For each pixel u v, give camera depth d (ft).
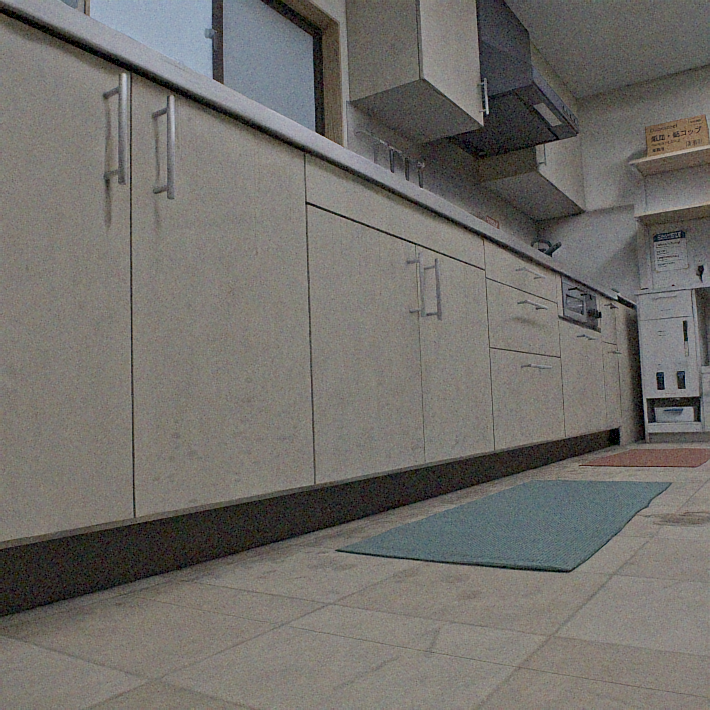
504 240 7.703
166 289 3.597
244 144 4.203
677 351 12.431
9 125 2.911
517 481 7.464
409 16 8.723
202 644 2.542
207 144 3.931
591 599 2.924
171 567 3.770
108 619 2.887
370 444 5.156
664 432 12.625
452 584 3.282
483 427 6.970
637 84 14.466
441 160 11.511
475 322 6.997
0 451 2.779
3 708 1.993
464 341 6.732
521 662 2.245
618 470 8.133
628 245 14.459
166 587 3.411
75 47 3.218
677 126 13.114
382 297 5.467
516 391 7.845
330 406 4.761
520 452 8.460
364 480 5.469
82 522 3.073
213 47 7.532
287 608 2.983
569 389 9.638
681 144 13.063
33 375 2.929
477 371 6.946
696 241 13.648
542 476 7.853
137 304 3.430
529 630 2.562
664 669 2.118
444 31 9.234
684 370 12.351
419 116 9.732
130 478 3.314
